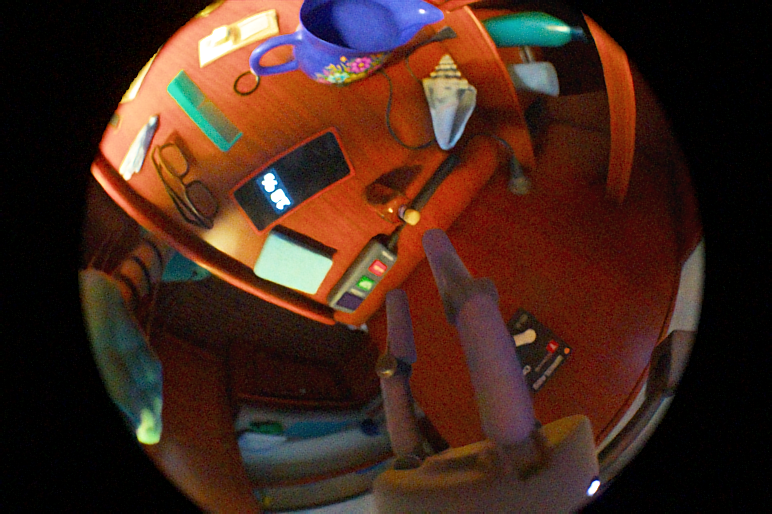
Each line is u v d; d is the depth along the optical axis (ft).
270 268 0.767
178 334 2.433
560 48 0.393
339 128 0.693
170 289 2.224
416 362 1.017
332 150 0.703
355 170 0.826
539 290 0.798
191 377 2.035
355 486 3.067
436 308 1.109
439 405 0.819
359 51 0.276
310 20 0.251
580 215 0.767
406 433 0.211
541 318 0.736
